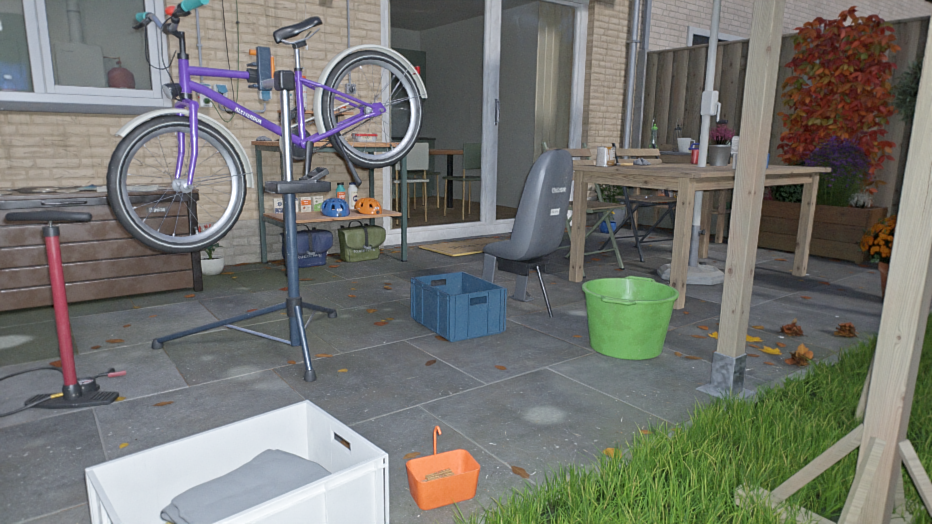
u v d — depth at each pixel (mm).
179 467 1326
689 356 2494
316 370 2302
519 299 3336
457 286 3047
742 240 2010
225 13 3860
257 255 4258
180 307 3120
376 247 4409
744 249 2008
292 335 2266
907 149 4533
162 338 2488
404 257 4335
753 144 1945
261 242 4186
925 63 1082
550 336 2742
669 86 6076
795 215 4830
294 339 2268
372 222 4680
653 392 2146
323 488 1187
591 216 6327
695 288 3682
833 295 3562
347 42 4385
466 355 2486
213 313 3022
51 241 1878
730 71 5545
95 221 3078
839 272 4203
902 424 1192
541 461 1673
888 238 3231
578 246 3743
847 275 4110
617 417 1946
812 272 4190
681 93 5975
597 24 5889
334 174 4501
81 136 3511
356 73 4467
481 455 1701
